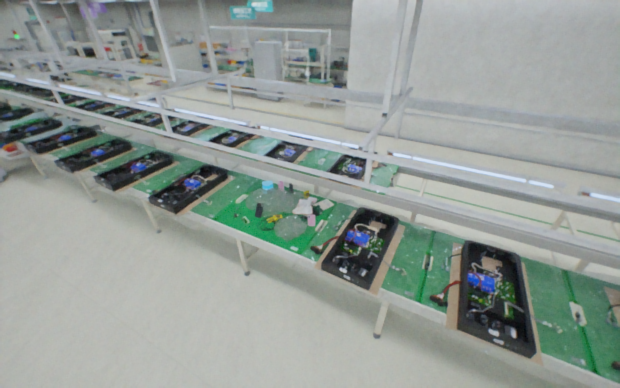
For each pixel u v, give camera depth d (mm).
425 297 2164
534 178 1718
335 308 2954
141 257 3574
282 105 9032
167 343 2658
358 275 2220
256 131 2518
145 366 2488
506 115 2729
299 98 3454
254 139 4740
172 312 2927
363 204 4499
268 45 8397
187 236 3897
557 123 2573
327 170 3642
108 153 4145
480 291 2168
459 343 2641
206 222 3041
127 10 14701
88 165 3953
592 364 1754
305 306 2976
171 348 2618
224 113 8389
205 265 3457
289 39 11324
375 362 2504
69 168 3759
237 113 8382
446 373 2426
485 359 2520
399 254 2540
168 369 2467
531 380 2377
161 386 2356
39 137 4886
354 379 2391
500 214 4263
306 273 3344
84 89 3690
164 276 3320
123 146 4313
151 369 2468
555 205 3288
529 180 1694
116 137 4874
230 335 2719
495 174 1819
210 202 3235
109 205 4519
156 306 2987
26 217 4273
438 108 2987
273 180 5138
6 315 2910
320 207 3140
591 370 1726
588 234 3880
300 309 2947
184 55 10842
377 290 2217
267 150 4395
